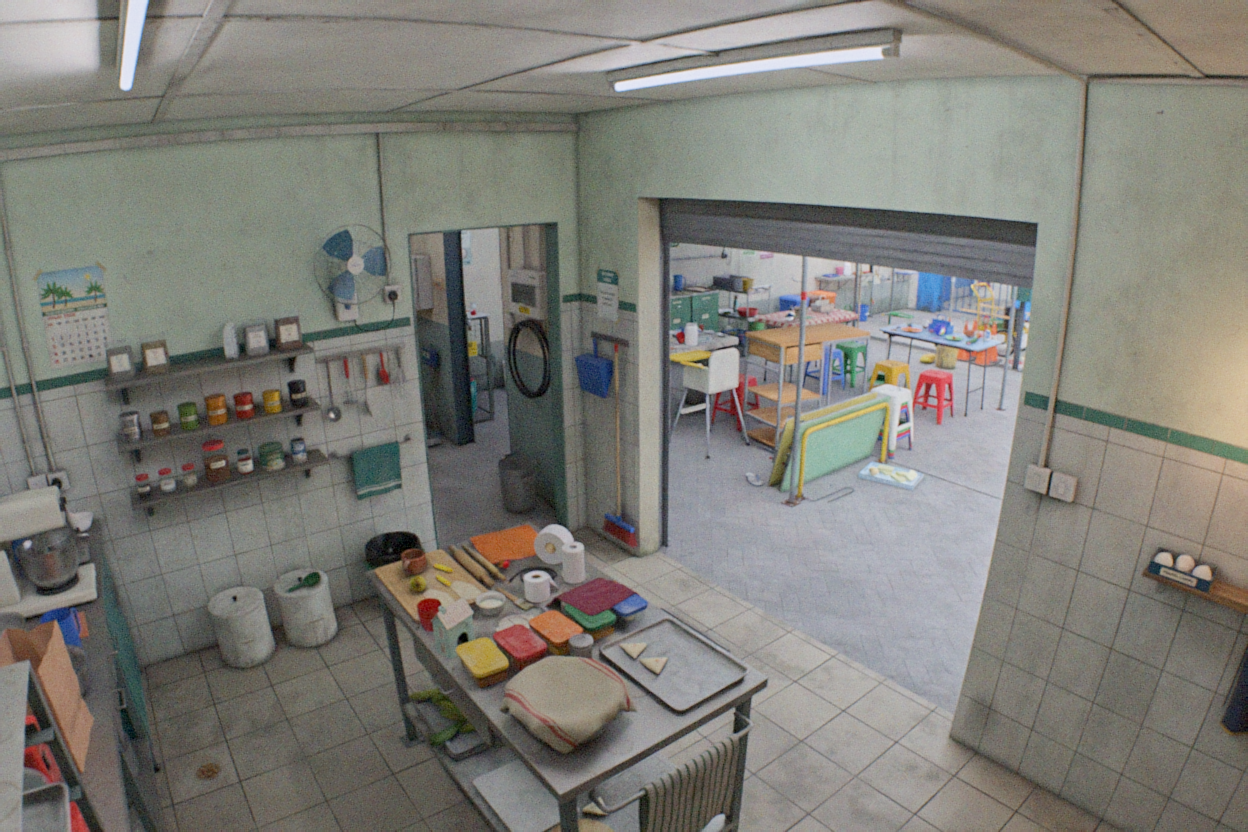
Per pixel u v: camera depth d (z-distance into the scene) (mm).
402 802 2674
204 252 3168
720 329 10330
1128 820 2294
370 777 2795
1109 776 2350
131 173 2869
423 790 2743
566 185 4307
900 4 1342
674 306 9062
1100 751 2374
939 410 6943
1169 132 1853
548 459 5295
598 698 1931
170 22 1280
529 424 5419
